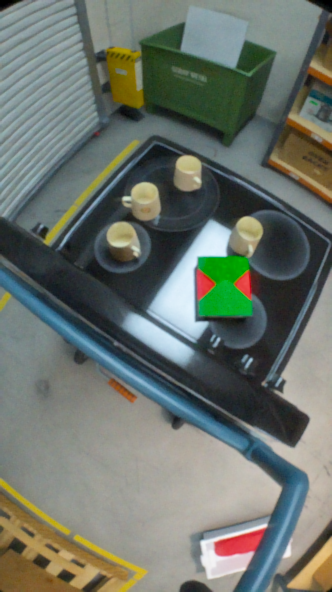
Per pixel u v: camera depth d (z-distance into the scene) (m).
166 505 1.421
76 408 1.564
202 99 1.680
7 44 0.841
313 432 1.522
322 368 1.620
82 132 1.911
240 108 1.595
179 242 0.821
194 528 1.377
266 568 0.147
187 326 0.764
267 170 1.967
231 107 1.615
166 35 1.500
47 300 0.733
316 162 1.659
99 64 1.556
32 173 1.741
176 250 0.815
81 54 1.299
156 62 1.527
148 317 0.494
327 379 1.602
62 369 1.618
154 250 0.815
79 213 0.843
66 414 1.554
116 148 2.005
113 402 1.577
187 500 1.430
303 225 0.842
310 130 1.415
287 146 1.698
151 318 0.495
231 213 0.846
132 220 0.838
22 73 1.077
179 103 1.826
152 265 0.804
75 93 1.552
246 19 1.269
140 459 1.496
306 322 0.766
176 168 0.805
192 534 1.365
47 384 1.594
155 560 1.307
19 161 1.573
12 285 0.409
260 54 1.493
